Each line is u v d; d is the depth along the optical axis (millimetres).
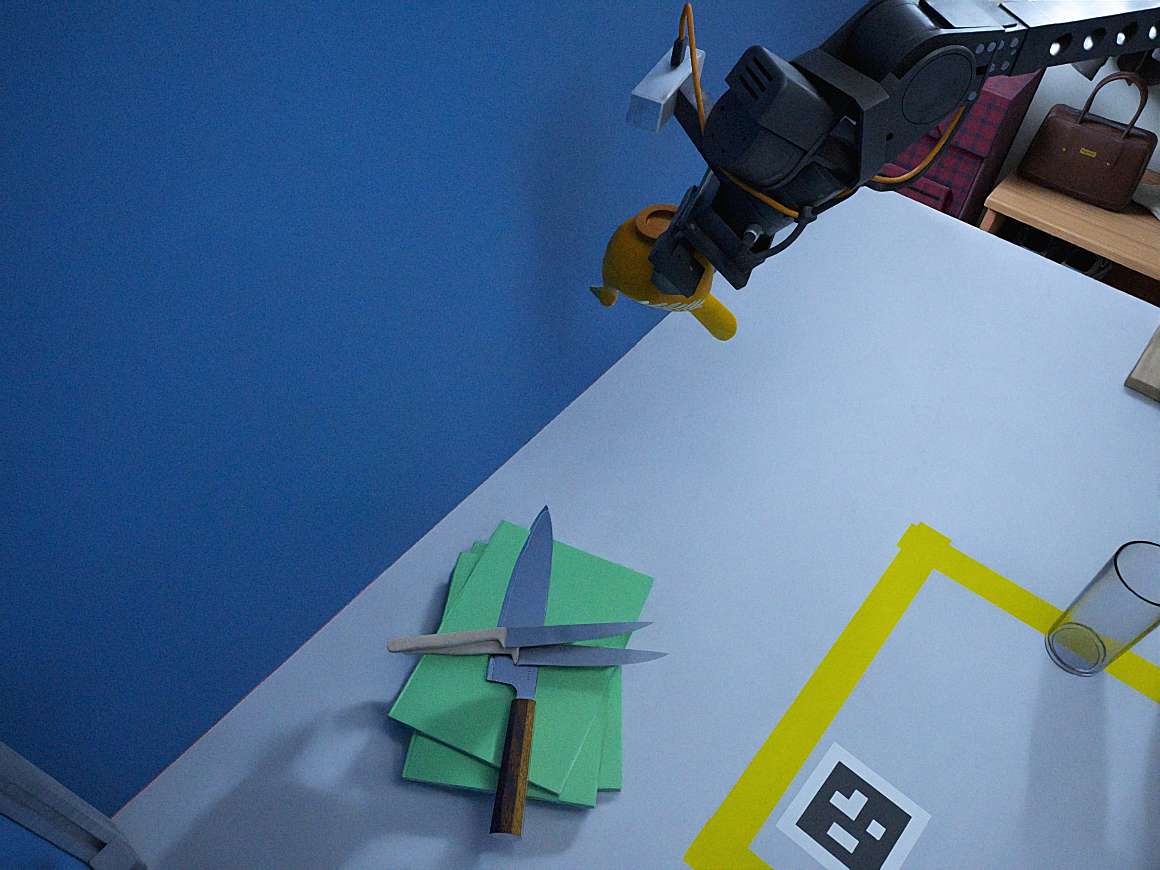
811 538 956
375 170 616
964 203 2049
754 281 1212
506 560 891
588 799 756
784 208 638
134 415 562
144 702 721
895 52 562
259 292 591
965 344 1144
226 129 508
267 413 658
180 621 703
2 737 616
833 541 954
